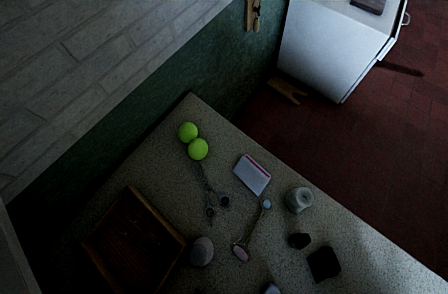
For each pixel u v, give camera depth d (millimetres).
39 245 525
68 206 560
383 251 516
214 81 1030
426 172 1322
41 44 352
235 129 750
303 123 1579
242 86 1443
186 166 668
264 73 1795
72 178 532
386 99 1682
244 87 1493
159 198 607
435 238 1095
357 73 1344
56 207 524
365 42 1180
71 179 530
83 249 483
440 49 1997
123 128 625
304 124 1574
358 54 1256
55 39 369
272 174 652
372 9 1164
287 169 661
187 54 745
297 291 472
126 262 500
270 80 1804
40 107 391
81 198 592
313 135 1518
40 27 341
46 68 374
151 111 709
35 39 341
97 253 501
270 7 1222
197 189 625
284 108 1661
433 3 2442
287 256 518
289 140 1499
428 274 481
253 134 1532
